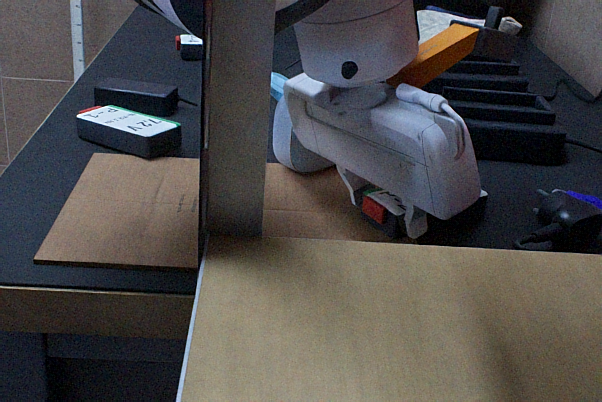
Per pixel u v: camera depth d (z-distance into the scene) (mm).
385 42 537
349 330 390
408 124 541
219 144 450
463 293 429
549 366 374
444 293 428
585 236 655
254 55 427
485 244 655
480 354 379
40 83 2393
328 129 642
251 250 457
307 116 664
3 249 593
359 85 563
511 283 443
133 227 631
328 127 640
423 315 407
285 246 464
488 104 876
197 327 383
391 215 634
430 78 614
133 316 563
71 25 2133
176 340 599
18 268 570
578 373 371
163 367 662
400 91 551
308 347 375
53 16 2304
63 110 879
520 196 750
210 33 416
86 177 711
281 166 766
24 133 2463
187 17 477
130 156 762
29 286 554
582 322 411
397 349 378
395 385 353
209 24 408
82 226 626
